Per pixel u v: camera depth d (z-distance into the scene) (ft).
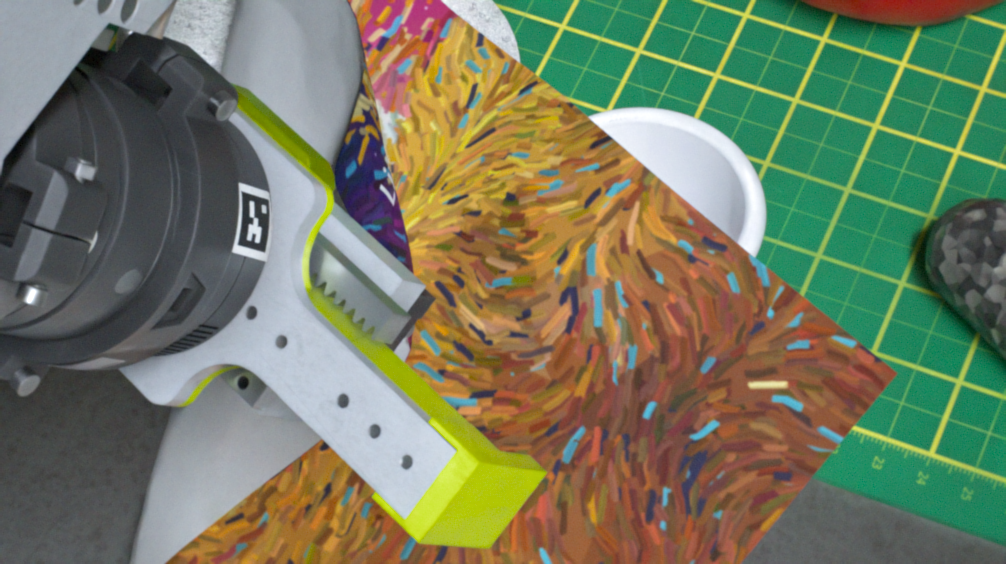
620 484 2.426
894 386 2.510
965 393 2.504
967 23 2.752
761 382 2.411
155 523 2.309
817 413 2.403
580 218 2.448
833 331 2.399
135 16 1.630
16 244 1.628
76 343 1.820
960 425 2.484
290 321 1.889
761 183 2.647
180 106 1.810
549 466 2.438
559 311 2.439
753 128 2.686
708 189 2.556
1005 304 2.443
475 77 2.629
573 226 2.448
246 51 2.460
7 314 1.685
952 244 2.480
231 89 1.844
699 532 2.408
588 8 2.781
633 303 2.423
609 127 2.545
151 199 1.768
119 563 2.442
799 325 2.404
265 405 1.947
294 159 1.925
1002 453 2.466
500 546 2.427
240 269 1.880
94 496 2.483
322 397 1.869
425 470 1.825
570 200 2.460
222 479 2.283
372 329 1.906
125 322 1.805
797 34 2.752
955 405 2.497
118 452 2.508
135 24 1.634
